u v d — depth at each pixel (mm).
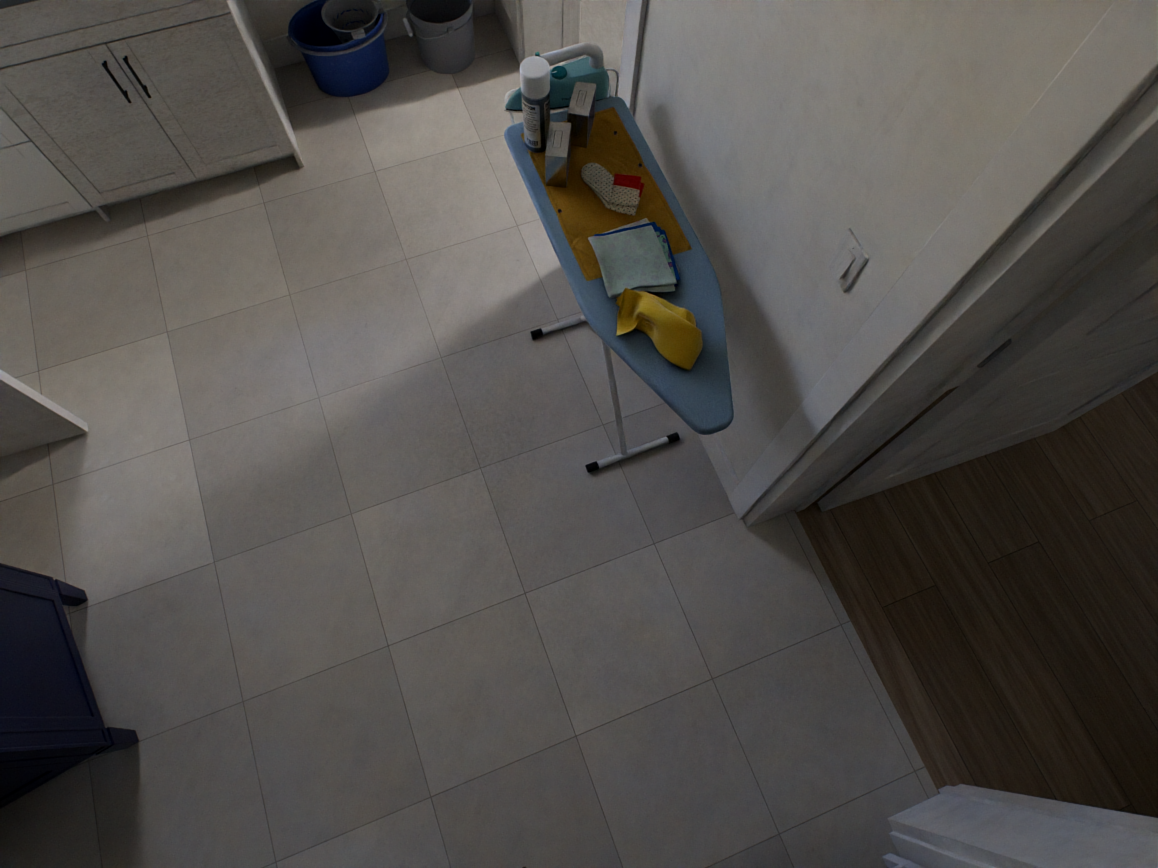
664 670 2216
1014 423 2078
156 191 2835
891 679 2218
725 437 2294
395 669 2203
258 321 2641
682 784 2100
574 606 2282
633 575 2322
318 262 2740
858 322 1383
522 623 2260
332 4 2864
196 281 2699
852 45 1144
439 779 2093
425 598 2283
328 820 2050
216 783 2079
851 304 1385
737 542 2368
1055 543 2386
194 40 2285
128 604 2260
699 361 1626
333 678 2190
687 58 1684
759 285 1722
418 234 2795
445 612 2269
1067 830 1525
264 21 2916
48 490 2392
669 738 2145
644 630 2259
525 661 2218
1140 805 2101
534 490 2421
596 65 1864
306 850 2021
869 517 2407
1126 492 2456
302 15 2875
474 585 2301
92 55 2206
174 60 2318
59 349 2584
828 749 2142
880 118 1139
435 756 2116
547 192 1792
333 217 2817
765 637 2258
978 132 969
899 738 2156
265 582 2293
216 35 2296
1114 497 2449
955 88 981
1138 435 2535
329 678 2190
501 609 2275
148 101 2401
